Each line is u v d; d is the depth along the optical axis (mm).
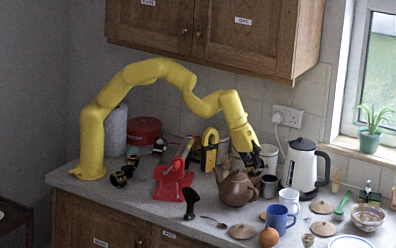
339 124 2645
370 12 2555
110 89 2301
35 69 2889
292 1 2172
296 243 2070
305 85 2547
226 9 2292
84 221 2369
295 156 2358
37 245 3103
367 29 2568
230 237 2065
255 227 2142
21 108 2846
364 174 2493
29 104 2890
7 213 2401
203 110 2094
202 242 2141
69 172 2344
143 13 2456
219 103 2135
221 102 2098
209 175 2493
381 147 2561
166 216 2155
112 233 2316
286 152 2427
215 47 2335
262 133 2667
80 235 2389
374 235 2169
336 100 2533
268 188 2336
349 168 2517
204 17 2336
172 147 2415
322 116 2534
